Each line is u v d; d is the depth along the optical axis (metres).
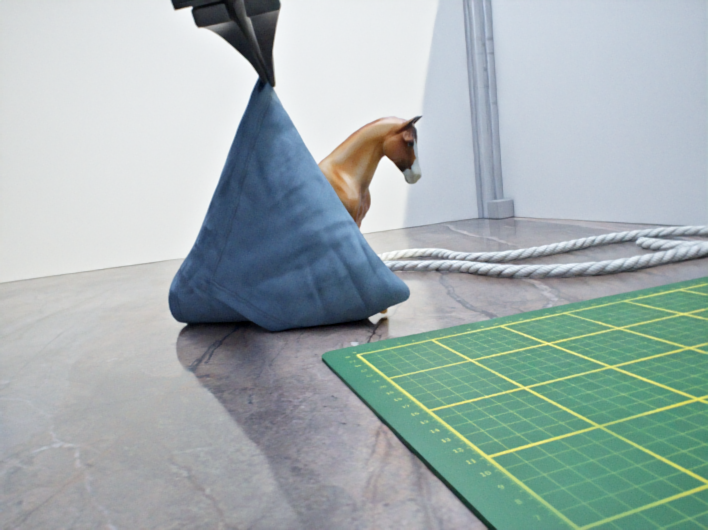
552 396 0.263
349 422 0.265
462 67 1.173
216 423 0.281
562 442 0.220
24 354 0.463
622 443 0.214
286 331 0.445
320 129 1.109
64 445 0.275
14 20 0.948
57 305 0.688
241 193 0.450
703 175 0.730
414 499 0.197
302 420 0.273
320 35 1.087
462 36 1.165
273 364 0.365
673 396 0.249
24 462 0.261
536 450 0.216
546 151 1.031
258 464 0.234
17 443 0.283
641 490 0.183
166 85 1.024
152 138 1.029
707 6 0.688
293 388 0.318
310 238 0.424
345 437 0.250
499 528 0.172
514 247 0.749
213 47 1.038
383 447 0.237
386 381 0.305
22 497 0.228
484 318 0.419
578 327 0.363
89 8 0.976
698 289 0.424
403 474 0.214
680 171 0.763
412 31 1.135
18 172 0.978
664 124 0.776
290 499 0.206
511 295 0.482
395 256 0.748
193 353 0.411
